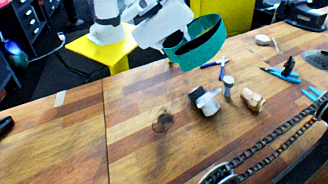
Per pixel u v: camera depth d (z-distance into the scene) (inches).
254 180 12.14
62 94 20.99
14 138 16.21
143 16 127.22
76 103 19.68
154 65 25.57
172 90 20.94
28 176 13.40
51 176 13.34
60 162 14.21
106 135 16.16
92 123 17.32
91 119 17.74
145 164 13.85
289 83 21.28
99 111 18.59
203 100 16.77
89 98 20.28
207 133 15.96
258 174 12.45
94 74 69.35
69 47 31.45
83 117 17.99
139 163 13.93
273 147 14.06
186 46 16.77
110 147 15.14
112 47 30.88
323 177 12.66
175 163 13.83
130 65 73.87
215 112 16.59
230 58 26.46
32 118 18.10
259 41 29.58
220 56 27.03
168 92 20.68
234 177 9.26
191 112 18.05
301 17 35.18
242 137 15.51
